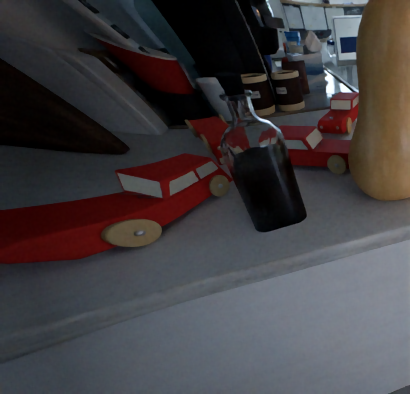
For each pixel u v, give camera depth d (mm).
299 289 361
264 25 711
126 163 497
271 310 371
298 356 495
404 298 486
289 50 1803
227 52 690
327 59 3876
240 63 708
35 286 283
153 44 851
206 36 669
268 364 476
